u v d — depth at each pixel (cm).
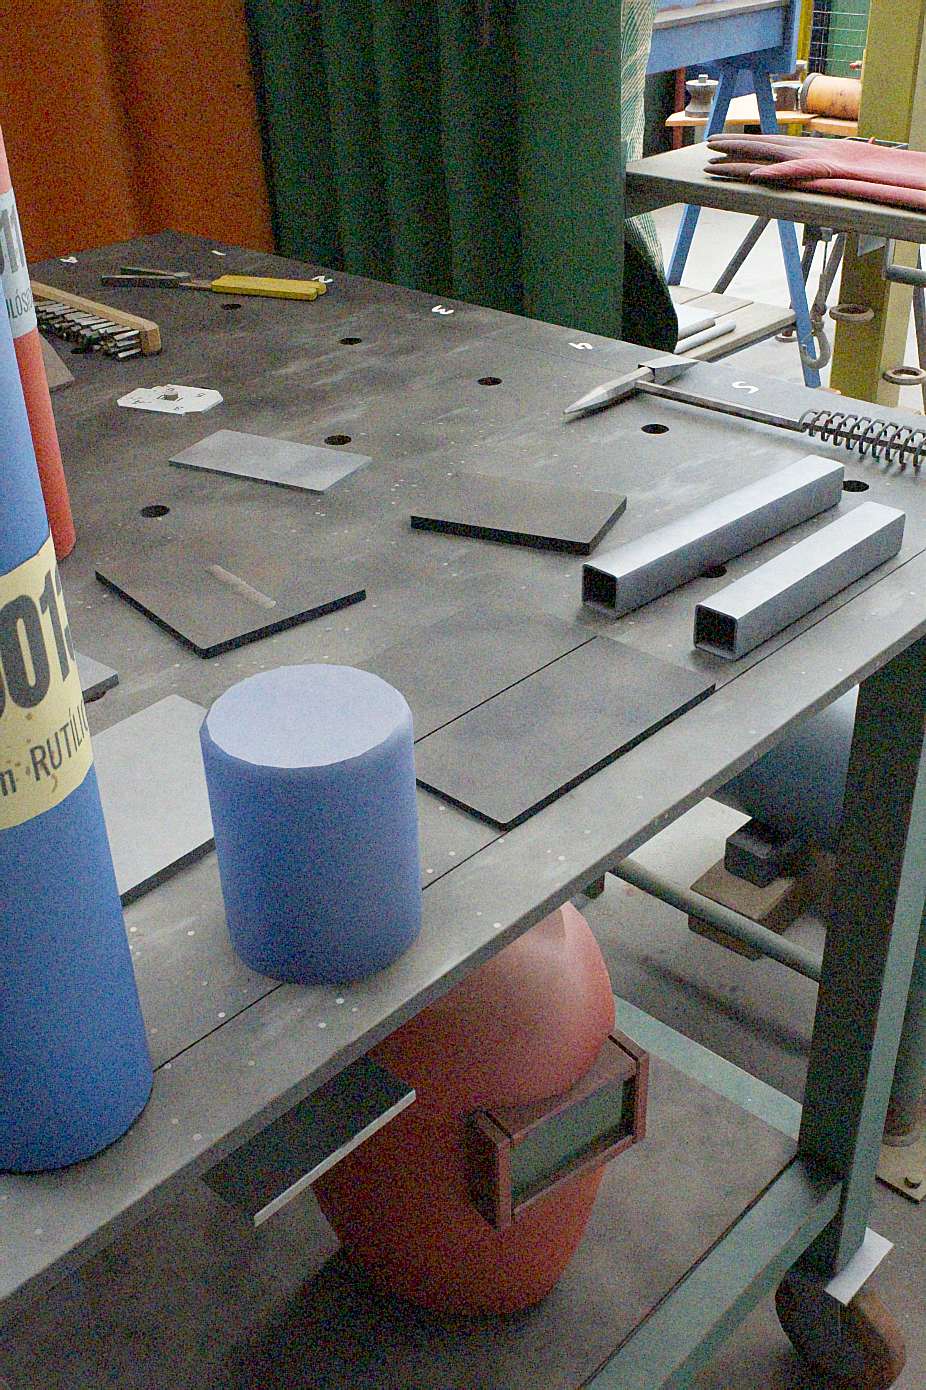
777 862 178.1
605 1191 114.5
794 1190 114.6
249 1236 111.8
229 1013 50.8
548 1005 92.4
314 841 48.6
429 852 58.4
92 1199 44.1
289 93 152.6
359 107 147.7
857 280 259.7
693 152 149.3
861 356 265.1
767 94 275.1
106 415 102.2
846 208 128.1
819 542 76.0
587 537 81.2
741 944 177.0
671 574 76.4
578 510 84.4
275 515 86.9
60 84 142.5
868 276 257.9
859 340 264.1
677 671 69.2
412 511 86.8
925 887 103.9
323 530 84.9
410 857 52.0
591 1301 106.2
